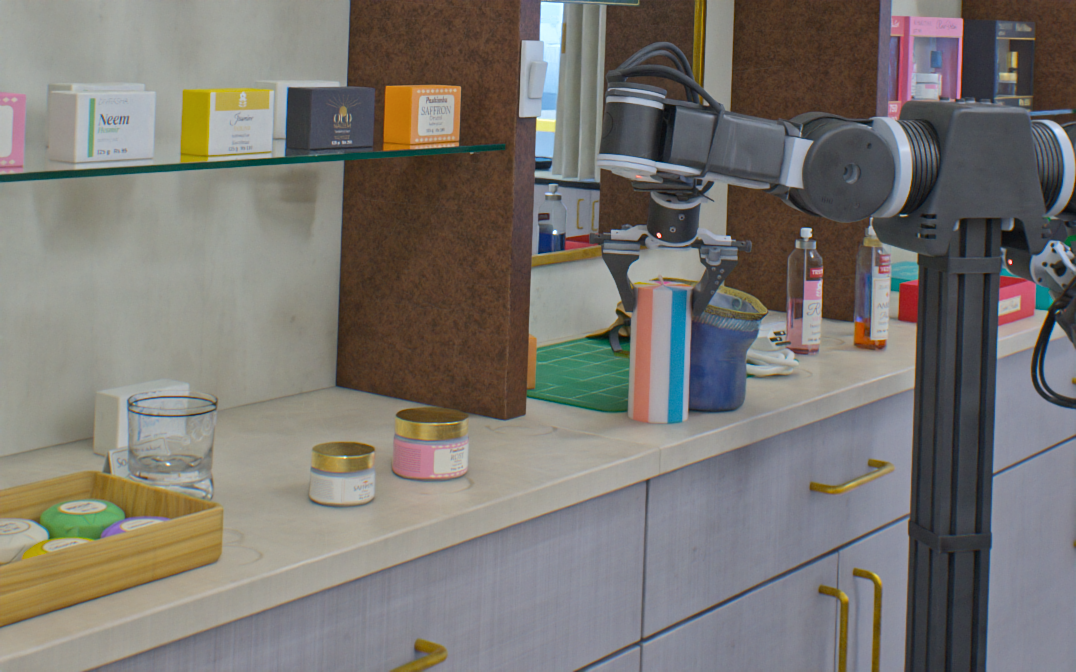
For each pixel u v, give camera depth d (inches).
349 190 84.18
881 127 72.04
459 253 80.20
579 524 70.96
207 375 77.85
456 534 63.85
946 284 72.31
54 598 51.92
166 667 53.72
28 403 70.26
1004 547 106.62
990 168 71.64
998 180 71.76
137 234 74.49
